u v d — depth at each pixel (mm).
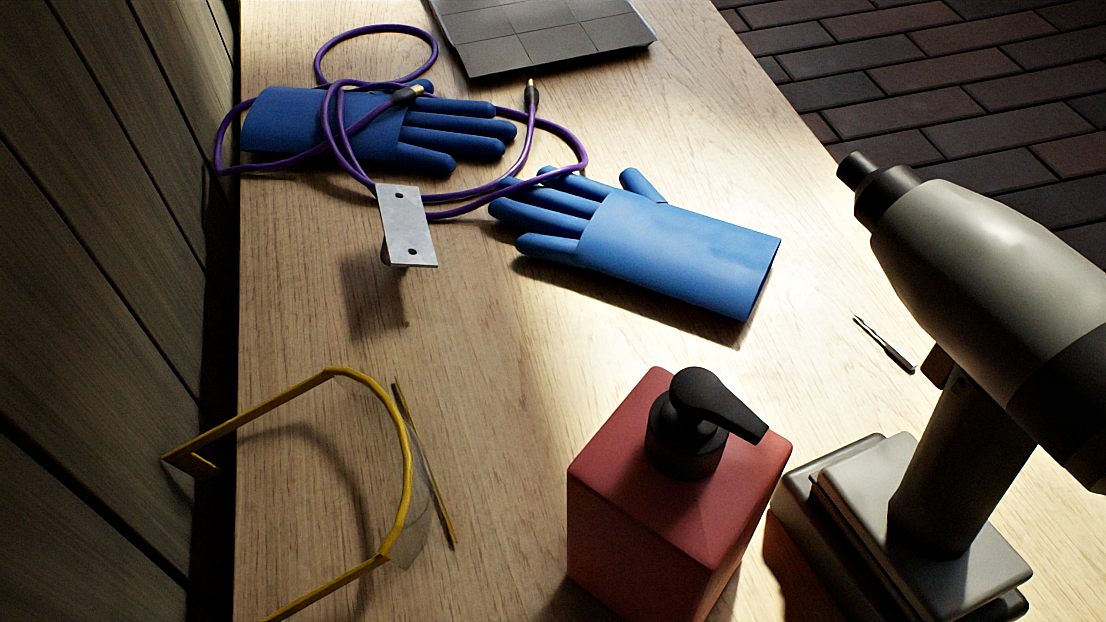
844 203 628
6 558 315
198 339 602
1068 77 1020
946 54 1068
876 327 543
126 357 460
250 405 504
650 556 328
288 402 505
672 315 551
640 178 615
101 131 500
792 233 606
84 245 442
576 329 543
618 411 348
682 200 633
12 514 323
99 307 438
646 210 580
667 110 715
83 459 385
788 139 684
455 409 500
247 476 470
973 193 292
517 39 768
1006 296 261
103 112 510
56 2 481
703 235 560
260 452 481
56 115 441
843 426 490
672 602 346
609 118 707
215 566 535
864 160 328
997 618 372
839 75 1033
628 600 384
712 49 781
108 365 434
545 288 570
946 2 1156
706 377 292
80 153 461
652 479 321
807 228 609
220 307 680
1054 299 253
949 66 1044
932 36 1092
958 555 359
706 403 284
